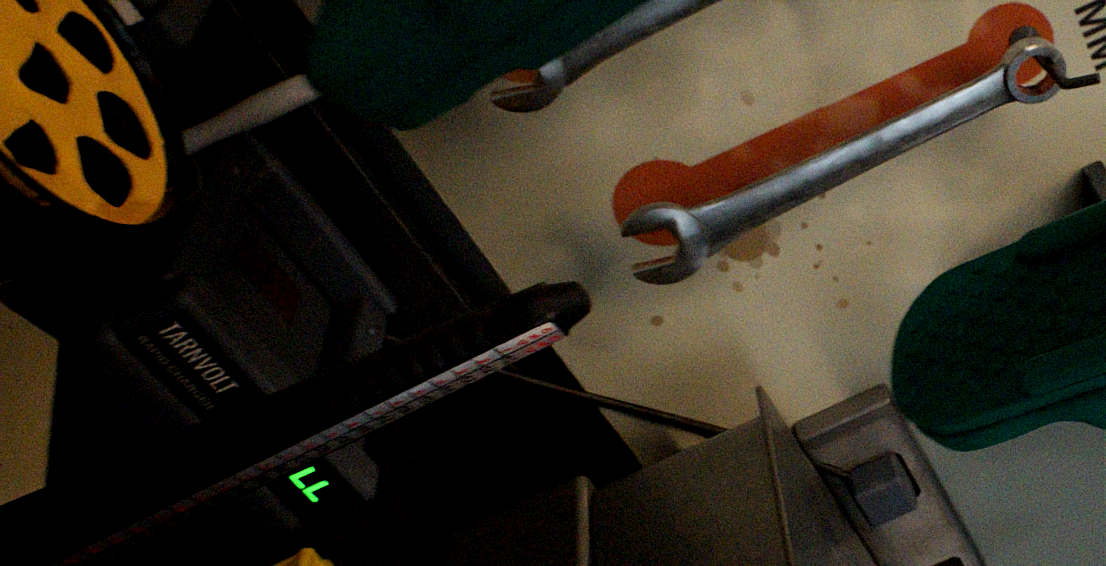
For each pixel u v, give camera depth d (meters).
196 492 0.278
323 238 0.667
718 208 0.676
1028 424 0.201
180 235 0.553
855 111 0.713
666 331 0.763
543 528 0.708
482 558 0.708
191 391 0.532
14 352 0.425
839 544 0.741
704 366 0.782
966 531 0.882
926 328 0.214
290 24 0.659
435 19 0.132
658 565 0.662
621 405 0.780
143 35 0.449
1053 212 0.775
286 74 0.648
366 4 0.140
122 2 0.441
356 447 0.582
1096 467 0.893
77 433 0.518
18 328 0.432
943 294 0.216
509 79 0.663
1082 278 0.198
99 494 0.277
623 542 0.684
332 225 0.670
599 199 0.709
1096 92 0.737
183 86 0.640
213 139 0.511
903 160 0.735
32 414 0.421
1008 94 0.684
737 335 0.775
